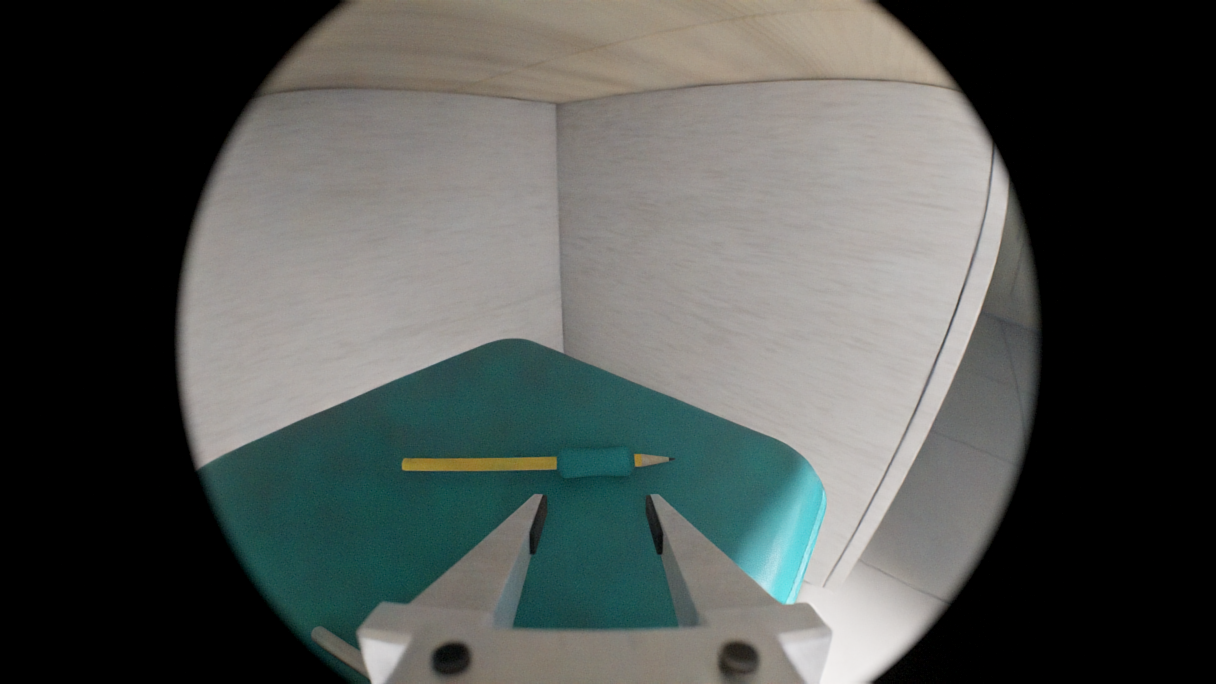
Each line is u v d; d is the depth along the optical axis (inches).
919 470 33.91
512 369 12.60
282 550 6.07
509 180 20.43
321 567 5.94
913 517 28.87
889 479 14.66
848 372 14.70
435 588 3.33
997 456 34.55
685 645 2.12
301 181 13.52
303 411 16.21
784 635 2.61
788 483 8.19
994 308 75.36
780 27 7.83
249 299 13.38
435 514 7.31
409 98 15.40
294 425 9.45
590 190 21.44
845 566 17.19
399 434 9.40
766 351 17.00
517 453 9.02
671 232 18.57
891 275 12.60
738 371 18.35
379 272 17.04
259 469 7.81
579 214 22.66
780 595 6.07
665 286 19.85
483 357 13.31
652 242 19.56
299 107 12.47
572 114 20.56
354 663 4.32
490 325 22.55
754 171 14.88
